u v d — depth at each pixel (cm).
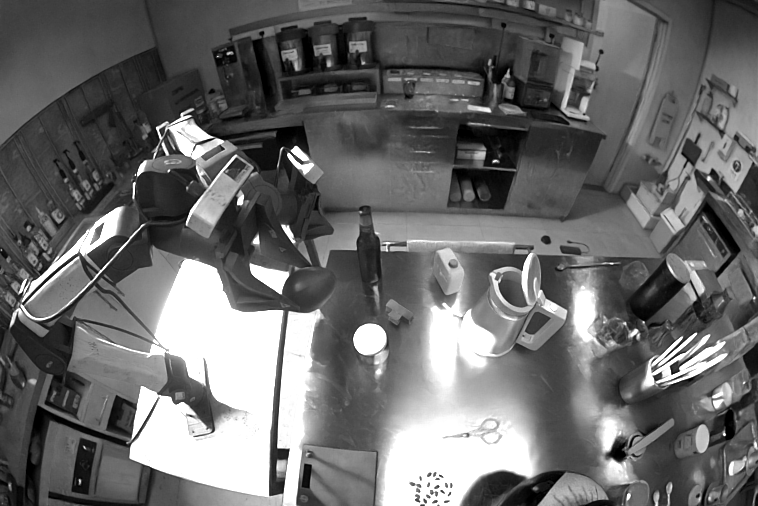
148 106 157.8
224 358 57.8
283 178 191.6
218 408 49.7
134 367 33.7
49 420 42.2
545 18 117.2
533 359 55.7
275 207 36.7
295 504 38.5
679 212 179.2
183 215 28.0
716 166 117.0
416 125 161.4
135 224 24.9
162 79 175.2
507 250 80.7
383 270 75.7
